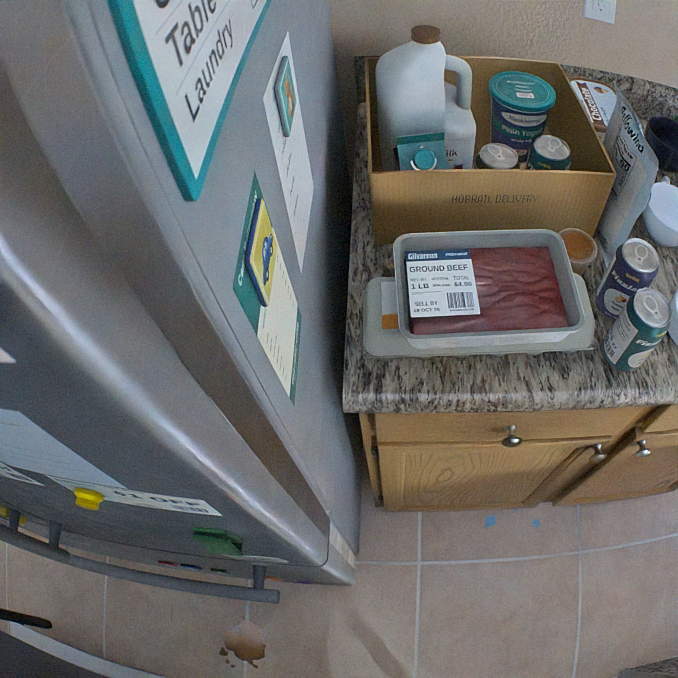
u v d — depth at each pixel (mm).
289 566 789
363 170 885
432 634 1271
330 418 803
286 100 443
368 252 792
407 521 1450
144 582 810
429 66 694
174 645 1283
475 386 669
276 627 1313
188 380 260
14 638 658
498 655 1213
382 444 854
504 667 1189
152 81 189
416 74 698
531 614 1266
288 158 490
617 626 1191
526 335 573
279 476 458
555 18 785
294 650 1273
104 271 178
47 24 115
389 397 673
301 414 562
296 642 1286
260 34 369
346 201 1074
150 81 187
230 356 342
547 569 1331
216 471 302
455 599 1319
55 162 141
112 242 183
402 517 1458
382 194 701
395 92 711
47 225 141
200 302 288
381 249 793
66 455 275
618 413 711
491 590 1321
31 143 126
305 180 585
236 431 338
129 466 278
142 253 208
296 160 531
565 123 813
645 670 941
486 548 1386
